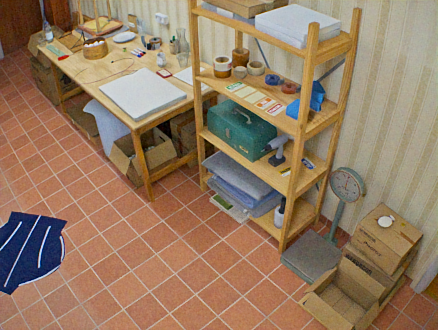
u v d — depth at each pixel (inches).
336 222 92.87
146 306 88.34
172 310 87.73
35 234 102.45
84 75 106.33
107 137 119.11
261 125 90.40
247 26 69.16
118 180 118.42
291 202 84.90
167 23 113.96
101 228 105.06
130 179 117.09
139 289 91.65
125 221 106.93
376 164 81.41
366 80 72.68
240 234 103.71
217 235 103.54
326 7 70.49
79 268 95.47
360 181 80.98
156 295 90.56
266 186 96.59
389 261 72.16
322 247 96.60
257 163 91.03
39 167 123.04
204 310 87.81
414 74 63.38
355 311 80.51
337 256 94.49
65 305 87.39
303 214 101.24
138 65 109.07
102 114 110.45
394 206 82.85
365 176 85.68
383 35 64.23
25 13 185.57
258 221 99.81
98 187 116.32
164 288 92.00
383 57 66.82
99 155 126.84
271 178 87.51
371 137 78.93
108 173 120.66
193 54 83.87
